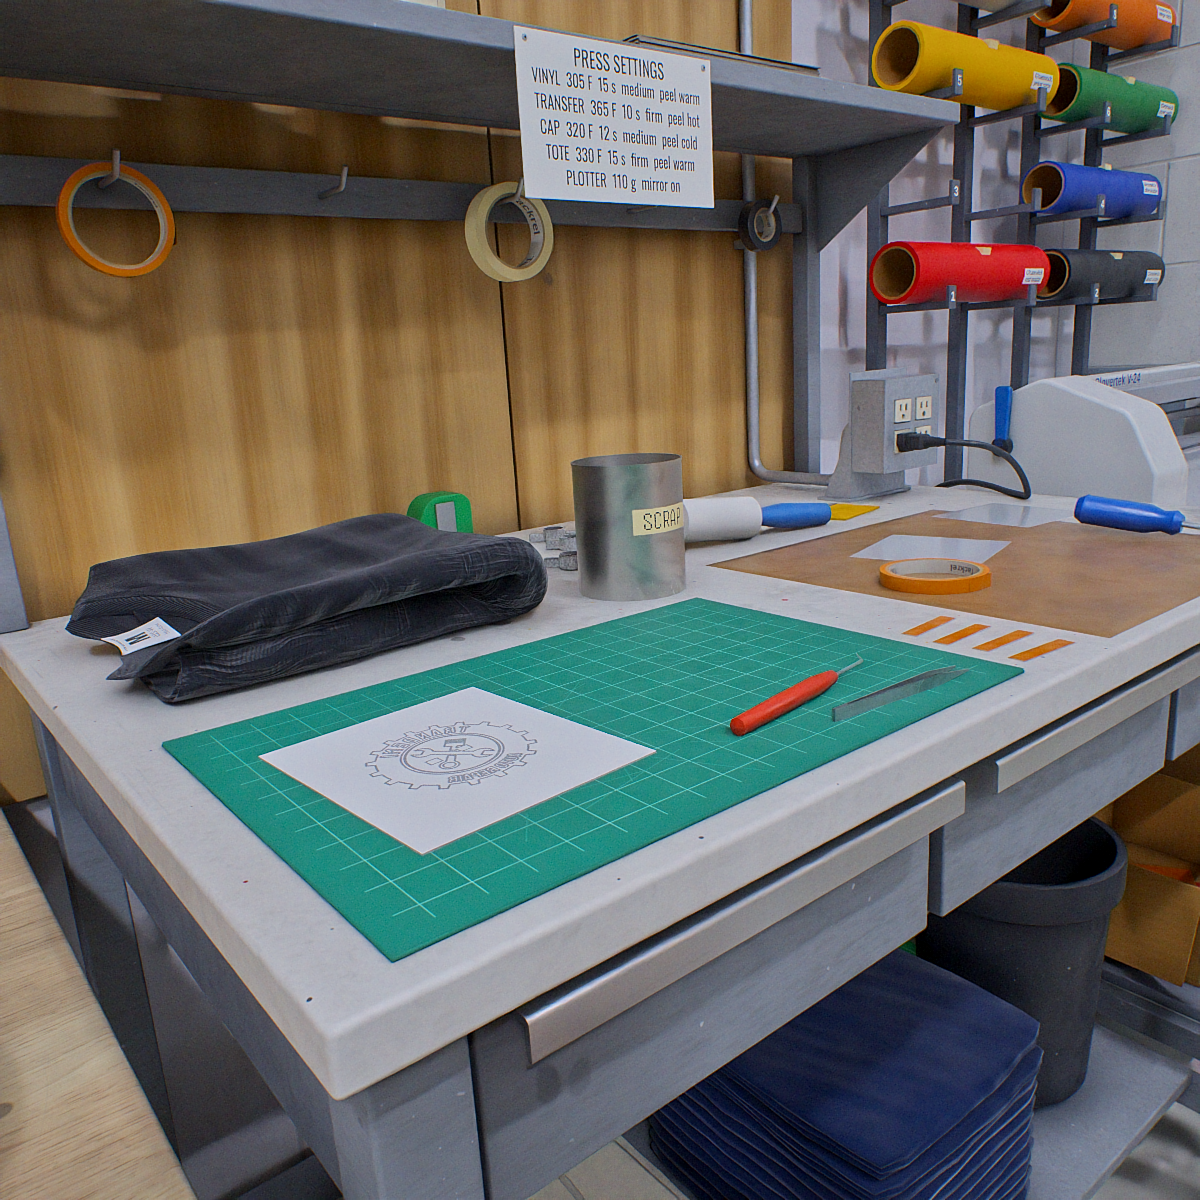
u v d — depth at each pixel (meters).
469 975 0.362
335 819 0.478
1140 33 1.809
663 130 0.978
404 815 0.475
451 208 1.109
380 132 1.087
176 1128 1.158
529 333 1.249
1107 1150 1.122
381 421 1.143
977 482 1.348
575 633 0.770
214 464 1.034
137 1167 0.433
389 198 1.062
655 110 0.968
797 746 0.530
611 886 0.408
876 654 0.675
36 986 0.568
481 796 0.490
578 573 0.912
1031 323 2.042
